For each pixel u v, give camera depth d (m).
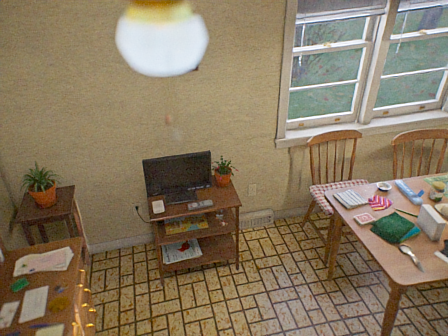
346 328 2.563
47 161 2.648
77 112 2.519
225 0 2.376
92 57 2.367
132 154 2.765
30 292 1.904
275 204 3.344
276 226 3.351
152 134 2.720
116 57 2.397
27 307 1.837
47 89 2.407
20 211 2.472
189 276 2.913
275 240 3.210
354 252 3.098
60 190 2.643
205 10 2.377
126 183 2.880
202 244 2.975
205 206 2.578
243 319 2.611
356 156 3.269
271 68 2.672
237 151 2.964
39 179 2.416
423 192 2.409
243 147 2.958
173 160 2.497
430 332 2.561
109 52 2.374
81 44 2.318
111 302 2.752
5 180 2.654
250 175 3.115
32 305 1.844
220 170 2.751
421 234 2.194
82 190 2.825
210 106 2.711
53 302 1.823
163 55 0.765
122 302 2.748
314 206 3.140
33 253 2.114
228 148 2.930
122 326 2.598
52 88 2.410
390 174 3.465
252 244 3.175
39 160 2.632
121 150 2.729
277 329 2.552
